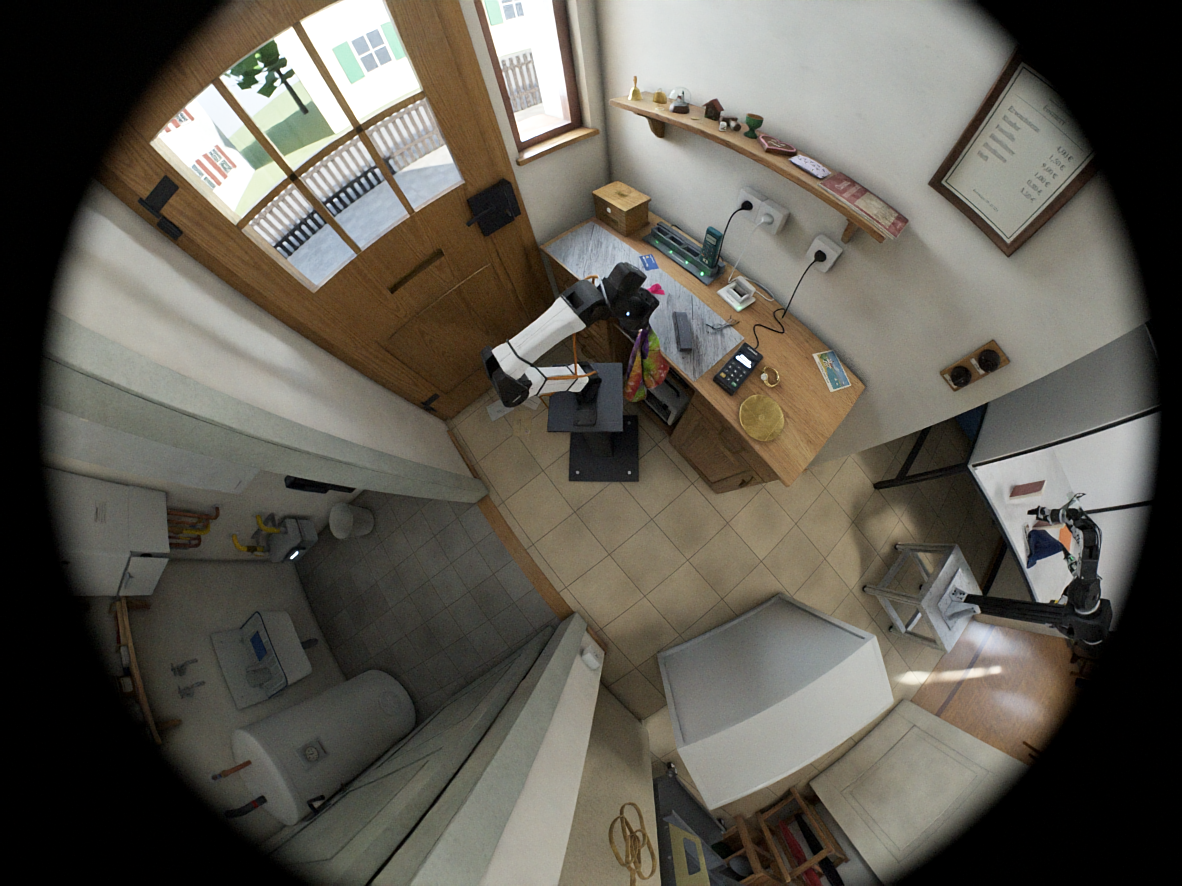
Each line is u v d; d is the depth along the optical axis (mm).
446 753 431
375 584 1522
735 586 1405
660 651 1324
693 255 1055
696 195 954
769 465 809
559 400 959
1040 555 517
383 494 1721
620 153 1062
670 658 1247
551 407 954
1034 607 382
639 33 540
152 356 227
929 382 628
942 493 1383
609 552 1527
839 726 544
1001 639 874
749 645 1054
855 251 624
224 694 530
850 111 373
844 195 462
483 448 1773
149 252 226
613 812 500
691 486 1607
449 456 1536
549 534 1581
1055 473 656
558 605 1446
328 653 1319
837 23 231
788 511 1505
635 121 868
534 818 293
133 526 370
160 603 496
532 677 786
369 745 792
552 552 1548
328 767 536
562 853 238
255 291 589
